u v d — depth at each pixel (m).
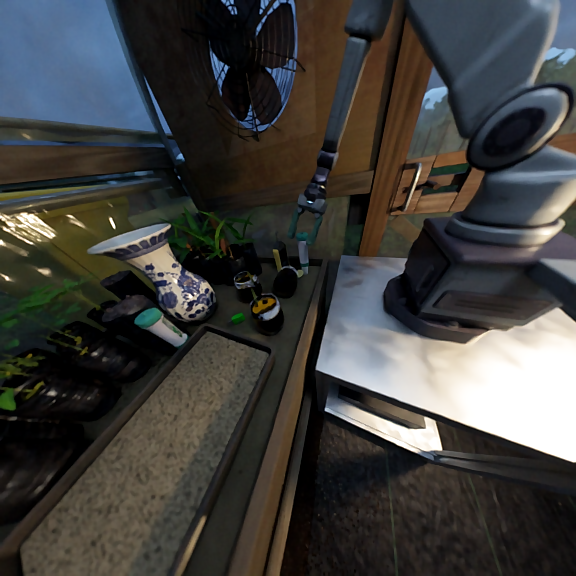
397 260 0.570
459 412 0.233
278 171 0.580
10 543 0.167
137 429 0.248
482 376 0.261
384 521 0.550
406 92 0.354
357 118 0.419
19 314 2.435
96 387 0.305
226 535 0.182
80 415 0.282
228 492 0.209
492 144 0.185
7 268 0.832
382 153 0.440
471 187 0.455
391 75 0.353
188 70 0.466
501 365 0.268
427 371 0.282
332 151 0.351
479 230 0.223
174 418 0.252
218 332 0.384
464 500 0.552
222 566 0.166
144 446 0.229
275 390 0.303
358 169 0.495
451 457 0.498
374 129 0.422
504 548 0.469
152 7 0.400
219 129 0.549
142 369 0.367
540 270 0.181
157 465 0.210
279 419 0.237
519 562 0.448
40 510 0.185
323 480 0.651
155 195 17.168
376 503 0.584
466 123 0.197
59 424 0.272
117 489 0.197
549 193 0.173
